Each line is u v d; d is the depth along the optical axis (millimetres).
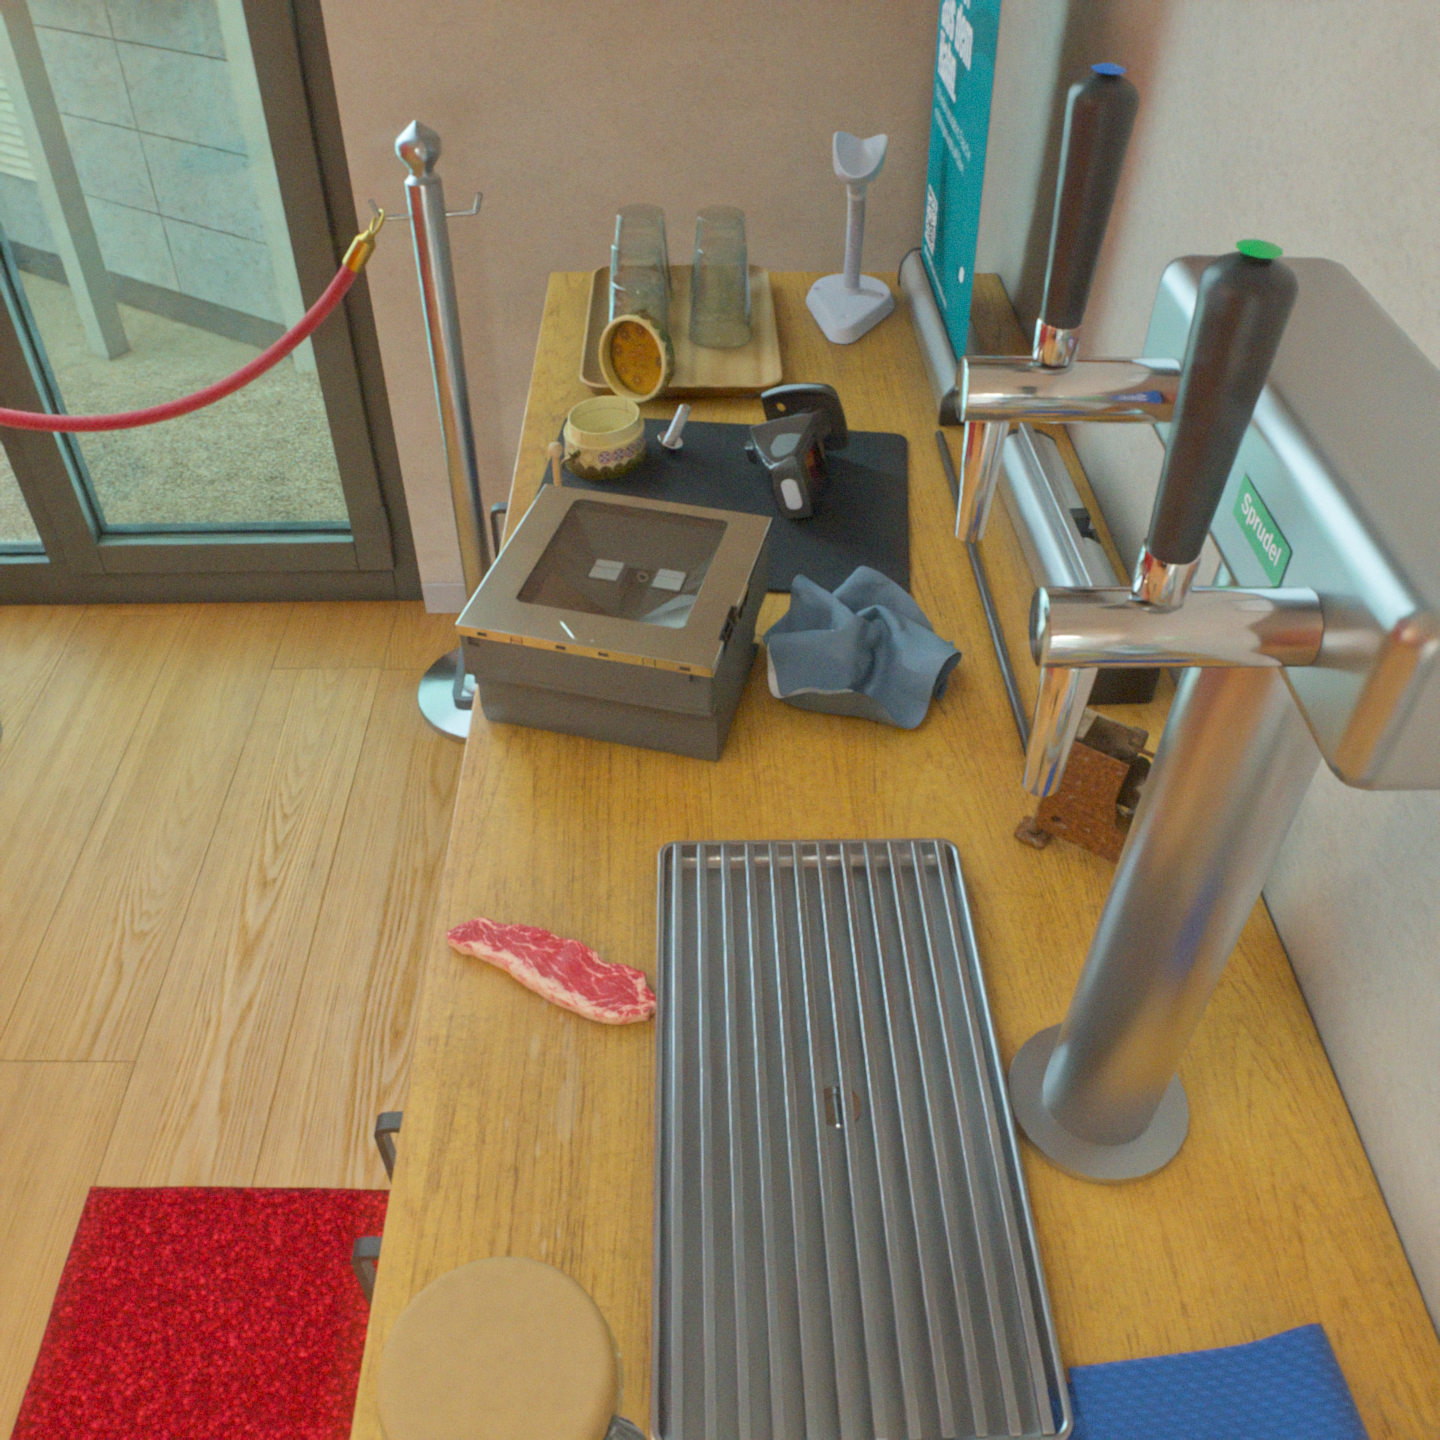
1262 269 312
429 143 1652
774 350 1369
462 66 1827
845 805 909
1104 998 636
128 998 1845
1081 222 450
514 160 1922
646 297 1494
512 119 1881
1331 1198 693
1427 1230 653
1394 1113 688
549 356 1395
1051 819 853
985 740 959
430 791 2157
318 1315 1512
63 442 2269
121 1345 1479
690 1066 750
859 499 1187
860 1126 722
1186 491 354
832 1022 773
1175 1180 702
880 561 1116
